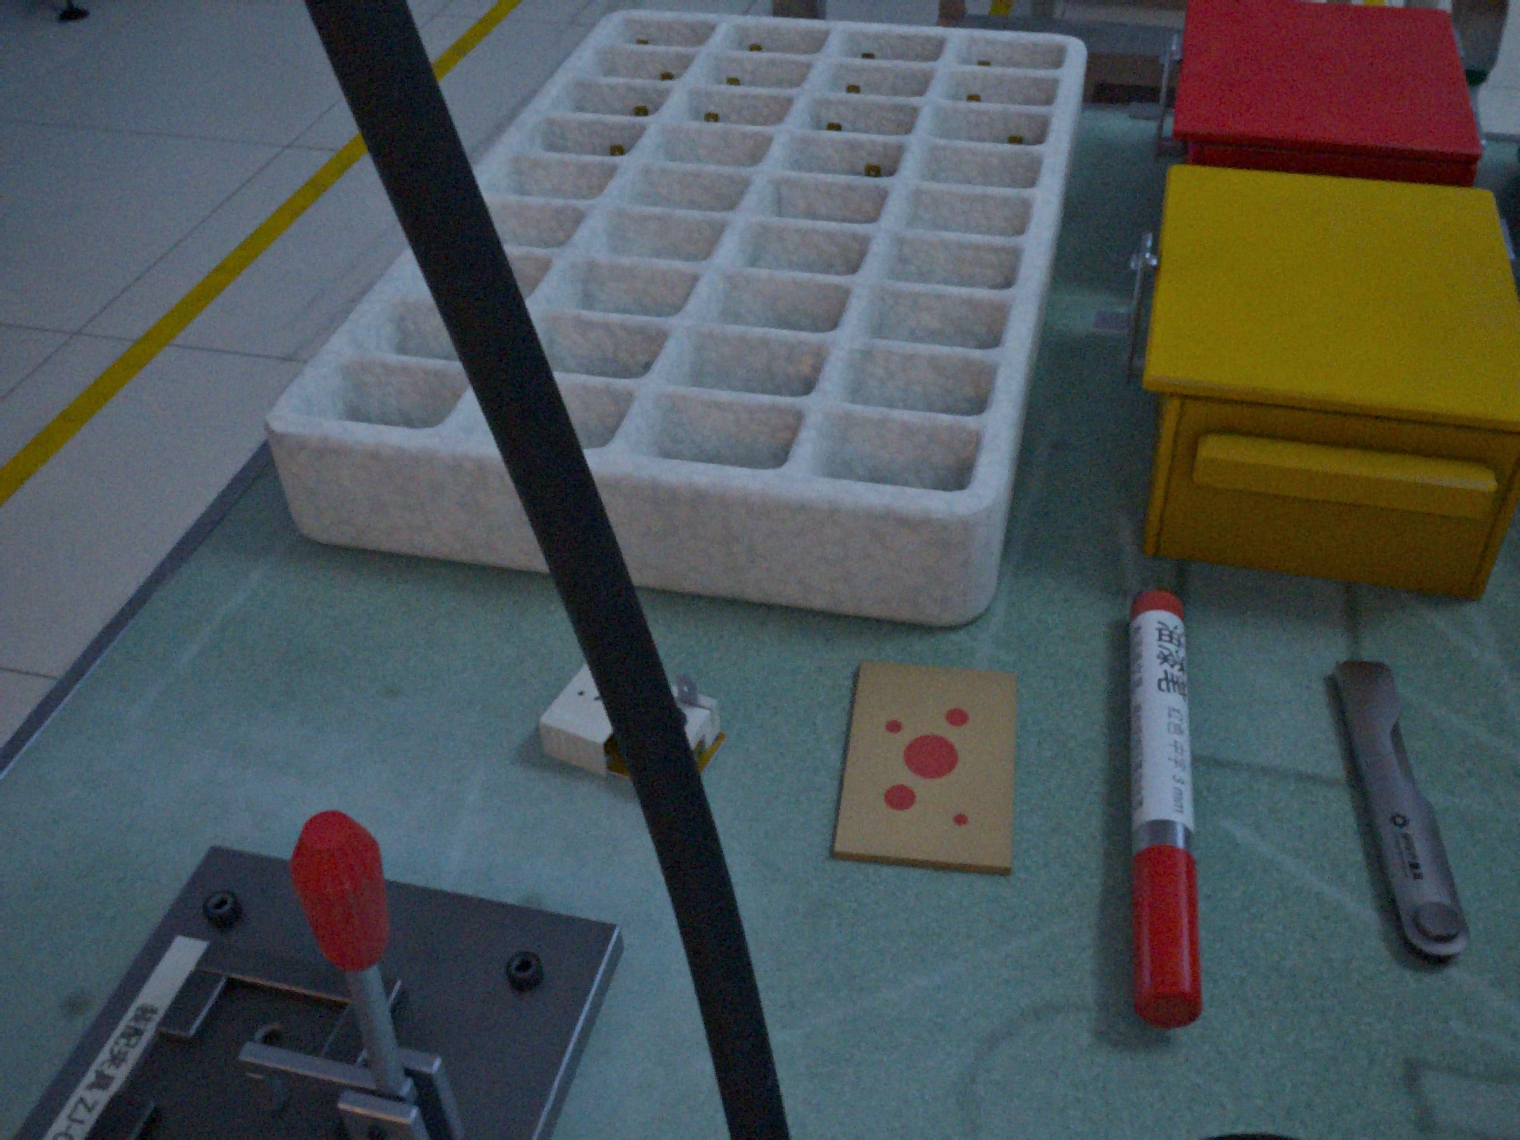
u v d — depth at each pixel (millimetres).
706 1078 333
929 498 418
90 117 2584
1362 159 539
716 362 497
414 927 354
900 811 386
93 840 390
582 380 469
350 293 2097
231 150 2466
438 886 376
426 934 353
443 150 104
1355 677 414
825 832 386
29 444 1836
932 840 379
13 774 409
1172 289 460
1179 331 442
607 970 348
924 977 352
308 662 439
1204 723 411
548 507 122
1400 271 464
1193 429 432
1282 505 441
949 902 368
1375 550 443
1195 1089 328
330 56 100
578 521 123
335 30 98
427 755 410
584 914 368
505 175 597
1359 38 607
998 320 505
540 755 409
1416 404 410
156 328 2038
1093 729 410
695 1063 336
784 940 361
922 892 370
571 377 470
